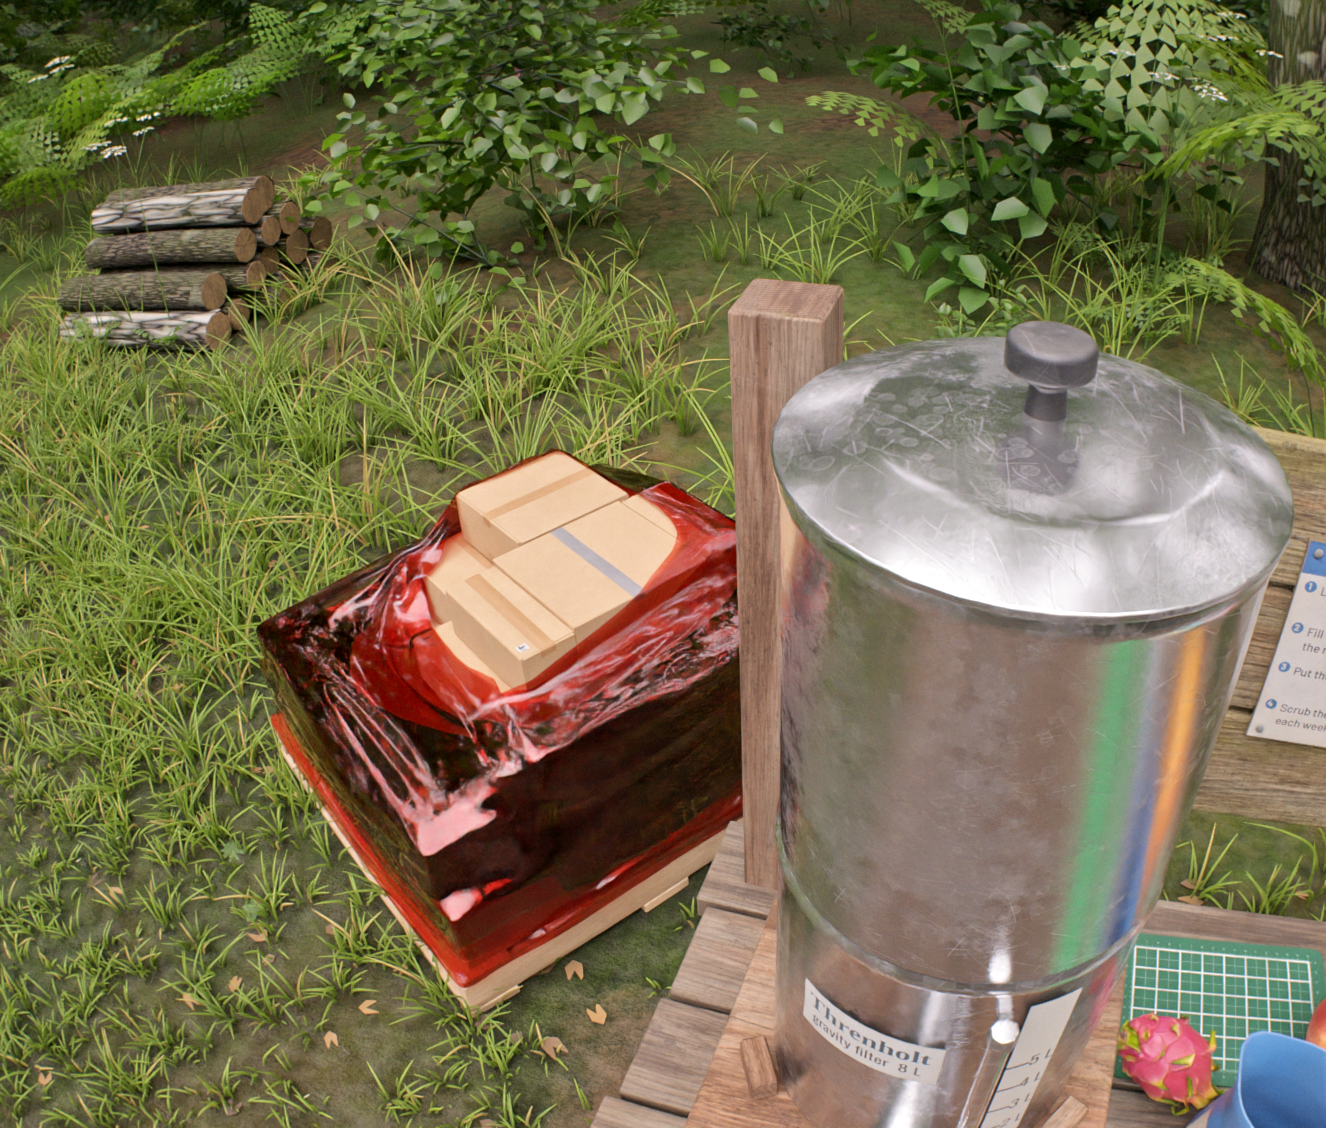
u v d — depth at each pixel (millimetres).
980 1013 484
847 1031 540
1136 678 355
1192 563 345
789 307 741
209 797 2329
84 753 2405
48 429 3827
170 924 1989
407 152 4676
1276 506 374
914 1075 531
